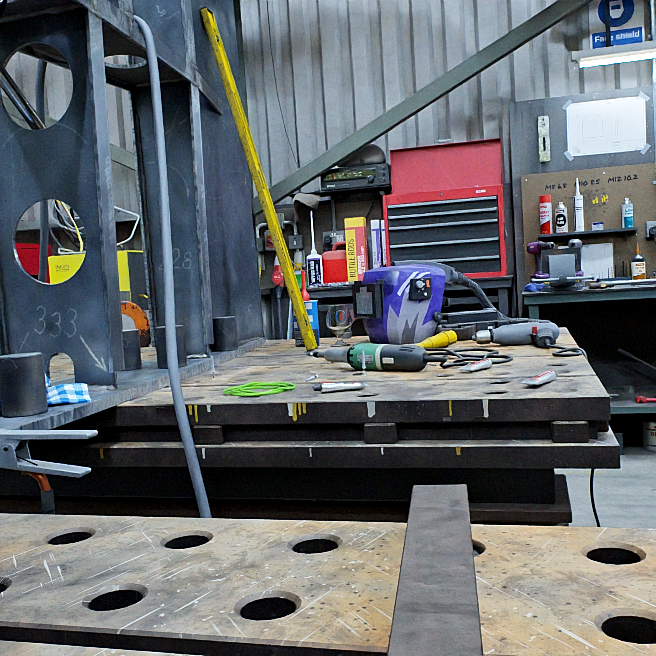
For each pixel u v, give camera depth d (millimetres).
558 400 1343
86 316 1643
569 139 4284
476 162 4431
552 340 2125
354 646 482
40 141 1637
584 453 1328
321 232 4850
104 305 1630
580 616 502
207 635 509
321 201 4854
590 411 1331
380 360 1838
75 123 1612
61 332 1663
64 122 1618
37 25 1616
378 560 623
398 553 636
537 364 1794
